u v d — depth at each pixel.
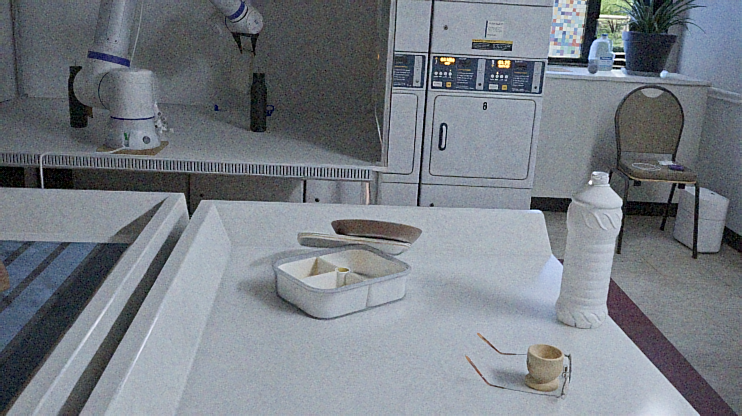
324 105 3.924
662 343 3.092
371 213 1.539
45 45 3.797
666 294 3.640
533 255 1.547
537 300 1.309
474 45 4.129
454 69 4.170
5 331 1.082
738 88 4.455
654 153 4.467
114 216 1.533
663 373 2.833
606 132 4.881
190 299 1.133
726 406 2.616
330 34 3.821
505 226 1.560
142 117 2.673
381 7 3.780
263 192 4.341
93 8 3.754
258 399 0.939
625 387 1.021
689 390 2.714
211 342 1.085
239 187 4.329
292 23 3.802
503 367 1.058
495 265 1.474
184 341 1.034
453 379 1.016
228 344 1.082
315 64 3.857
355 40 3.834
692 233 4.339
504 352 1.104
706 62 4.872
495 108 4.228
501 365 1.064
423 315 1.219
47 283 1.263
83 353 0.895
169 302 1.045
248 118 3.570
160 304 1.016
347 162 2.728
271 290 1.288
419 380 1.009
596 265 1.170
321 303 1.173
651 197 5.015
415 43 4.119
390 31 2.553
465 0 4.060
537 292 1.346
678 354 2.999
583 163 4.937
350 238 1.331
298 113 3.807
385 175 4.328
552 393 0.994
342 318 1.191
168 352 0.964
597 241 1.159
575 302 1.195
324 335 1.128
